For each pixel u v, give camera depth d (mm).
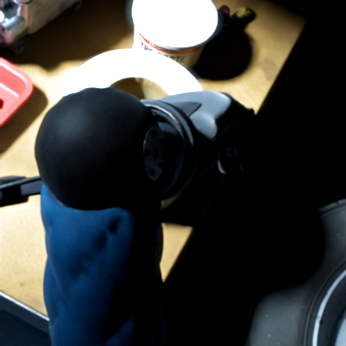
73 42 1025
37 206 898
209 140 536
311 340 1037
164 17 975
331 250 1099
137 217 442
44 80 988
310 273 1075
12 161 922
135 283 446
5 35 925
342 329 1089
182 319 1799
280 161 1478
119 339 446
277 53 1072
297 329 1031
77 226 440
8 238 873
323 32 1199
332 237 1111
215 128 550
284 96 1342
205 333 1791
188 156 506
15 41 959
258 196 1593
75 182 431
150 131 439
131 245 438
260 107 1024
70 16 1046
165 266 886
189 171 507
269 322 1033
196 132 516
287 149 1443
